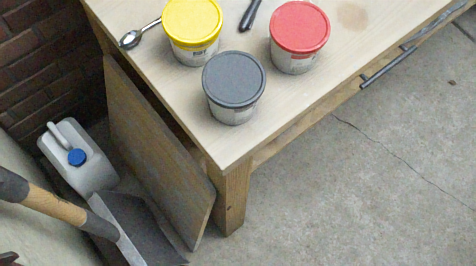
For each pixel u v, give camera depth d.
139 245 1.225
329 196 1.504
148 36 0.824
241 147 0.750
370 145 1.575
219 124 0.764
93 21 1.091
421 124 1.612
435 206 1.500
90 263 1.182
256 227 1.461
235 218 1.294
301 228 1.463
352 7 0.861
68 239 1.126
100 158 1.301
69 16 1.148
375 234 1.462
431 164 1.555
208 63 0.708
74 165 1.256
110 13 0.841
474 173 1.546
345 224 1.472
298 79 0.800
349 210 1.489
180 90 0.786
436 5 0.868
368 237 1.458
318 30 0.738
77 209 0.881
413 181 1.530
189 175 1.093
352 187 1.517
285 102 0.783
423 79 1.680
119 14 0.840
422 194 1.514
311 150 1.563
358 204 1.496
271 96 0.786
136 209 1.389
